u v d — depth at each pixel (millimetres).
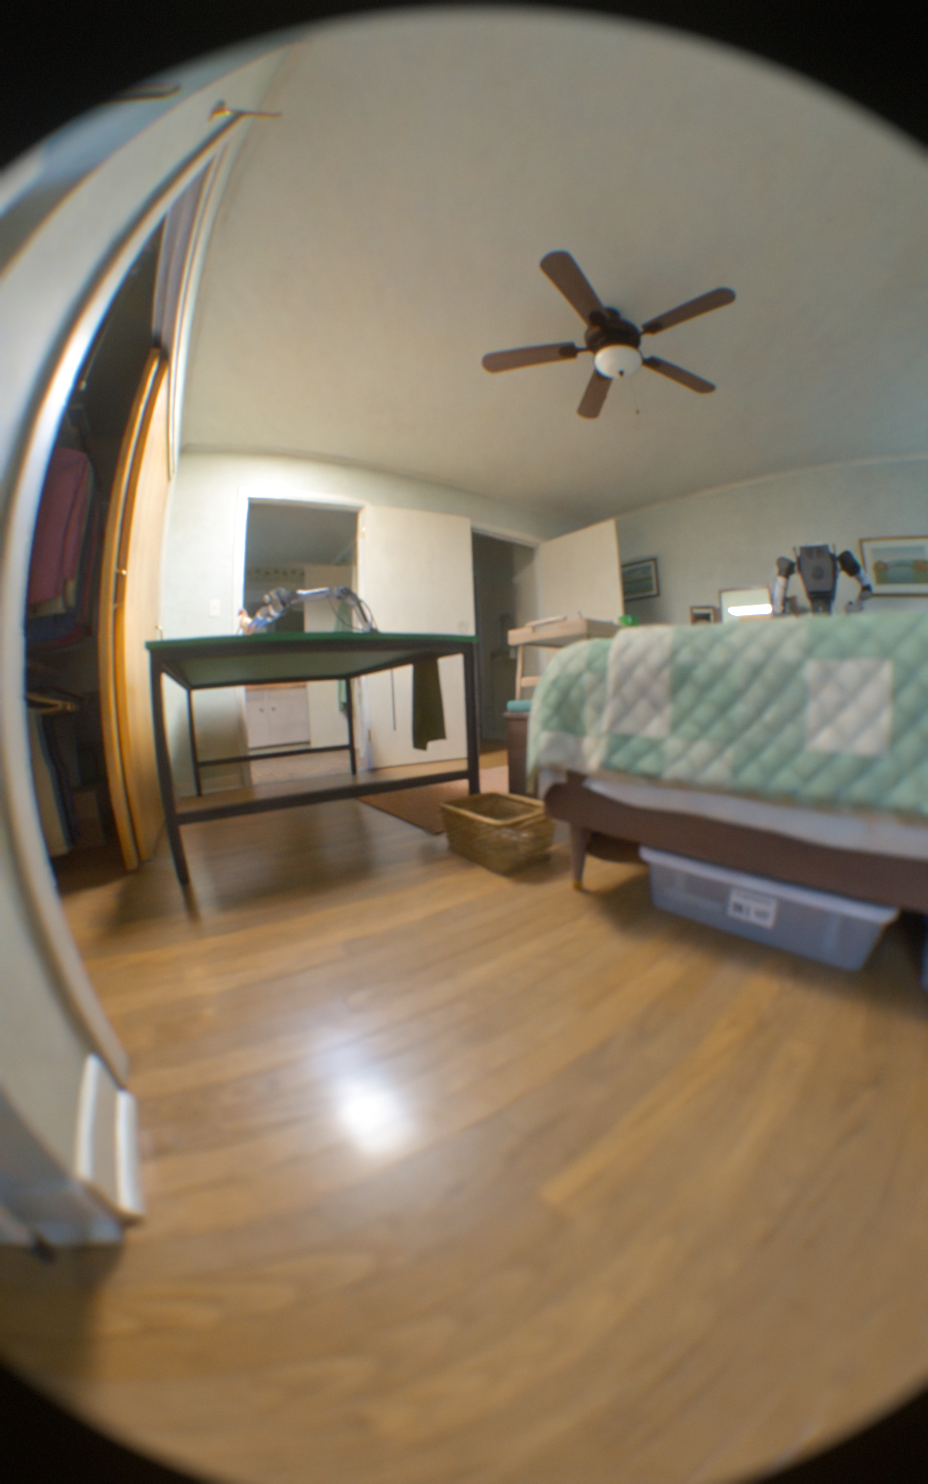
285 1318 127
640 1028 536
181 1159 276
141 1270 117
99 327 681
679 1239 207
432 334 1427
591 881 1079
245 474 2239
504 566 4500
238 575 2361
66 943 345
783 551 2665
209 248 555
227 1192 254
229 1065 451
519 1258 218
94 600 1287
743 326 1082
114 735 1049
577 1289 176
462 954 780
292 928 866
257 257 708
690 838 715
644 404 1974
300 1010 597
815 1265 117
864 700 432
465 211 657
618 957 731
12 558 247
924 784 356
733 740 608
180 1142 300
